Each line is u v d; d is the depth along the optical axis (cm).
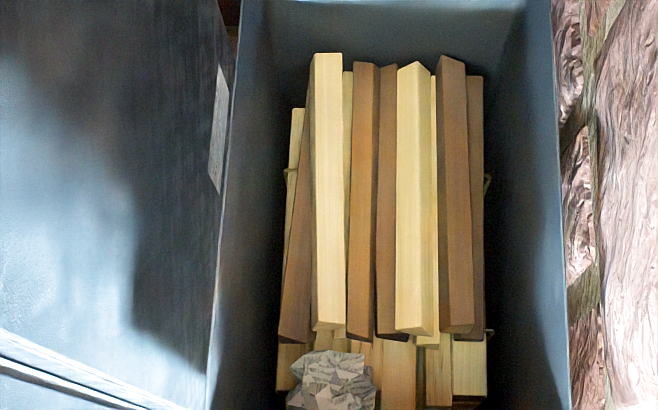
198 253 54.7
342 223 50.0
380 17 50.3
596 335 41.8
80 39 31.6
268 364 56.1
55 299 29.9
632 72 35.3
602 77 39.7
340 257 49.3
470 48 53.6
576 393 44.5
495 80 57.5
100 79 34.1
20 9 26.1
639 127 34.2
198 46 52.7
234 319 41.5
